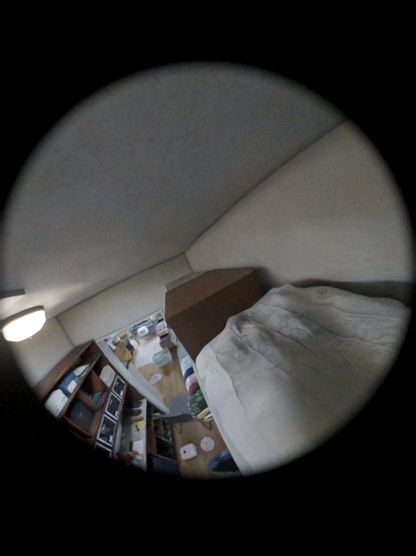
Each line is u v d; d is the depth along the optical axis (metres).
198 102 0.056
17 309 0.176
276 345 0.150
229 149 0.132
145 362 3.342
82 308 1.129
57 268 0.195
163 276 1.486
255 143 0.128
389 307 0.072
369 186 0.092
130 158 0.090
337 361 0.087
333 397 0.056
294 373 0.097
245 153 0.148
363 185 0.100
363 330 0.090
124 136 0.064
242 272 0.456
